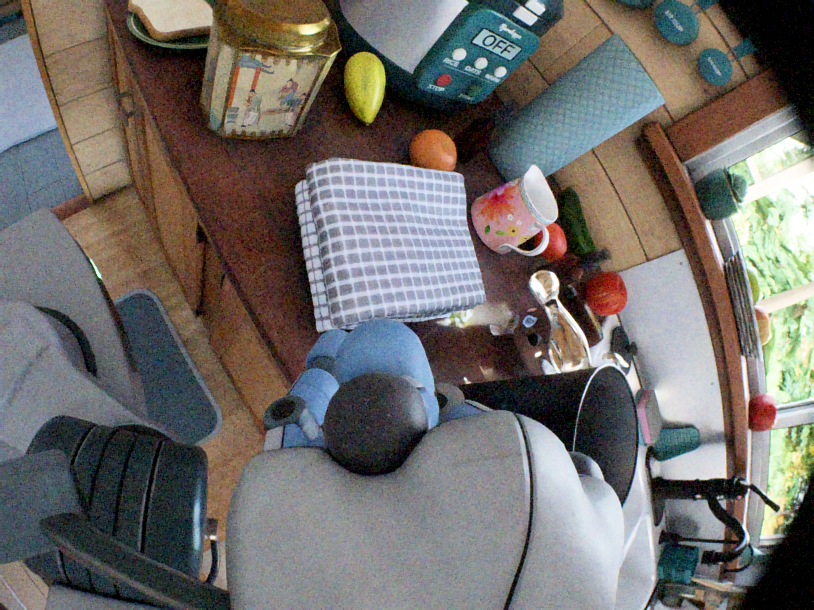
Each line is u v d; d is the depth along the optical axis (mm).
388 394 66
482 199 425
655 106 277
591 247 499
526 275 459
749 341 318
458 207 340
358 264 273
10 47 959
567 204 495
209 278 666
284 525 54
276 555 51
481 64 347
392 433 62
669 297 466
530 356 353
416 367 84
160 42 307
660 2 240
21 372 227
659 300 487
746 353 334
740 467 346
